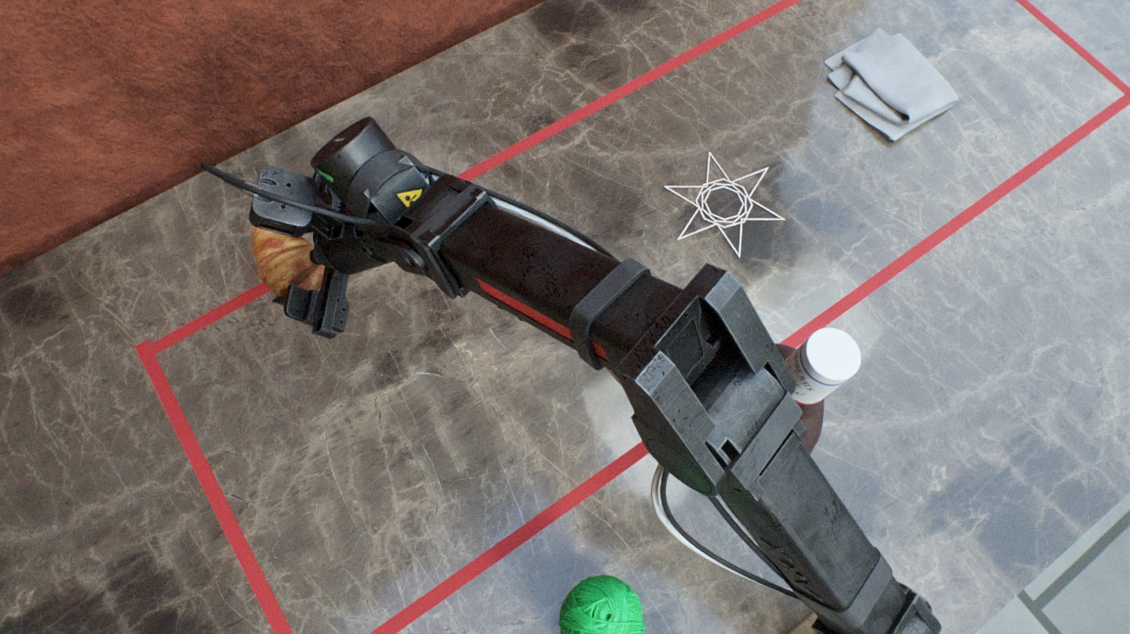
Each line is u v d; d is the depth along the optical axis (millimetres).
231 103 846
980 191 863
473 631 667
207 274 803
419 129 883
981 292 811
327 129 881
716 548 699
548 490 718
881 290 810
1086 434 749
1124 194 866
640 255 821
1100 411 759
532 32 946
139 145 815
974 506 718
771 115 901
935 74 902
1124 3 989
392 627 667
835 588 492
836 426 748
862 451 738
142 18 702
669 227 836
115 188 841
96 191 829
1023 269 823
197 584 678
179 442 730
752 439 432
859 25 962
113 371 757
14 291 791
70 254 810
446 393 755
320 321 653
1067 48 954
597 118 894
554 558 693
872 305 802
